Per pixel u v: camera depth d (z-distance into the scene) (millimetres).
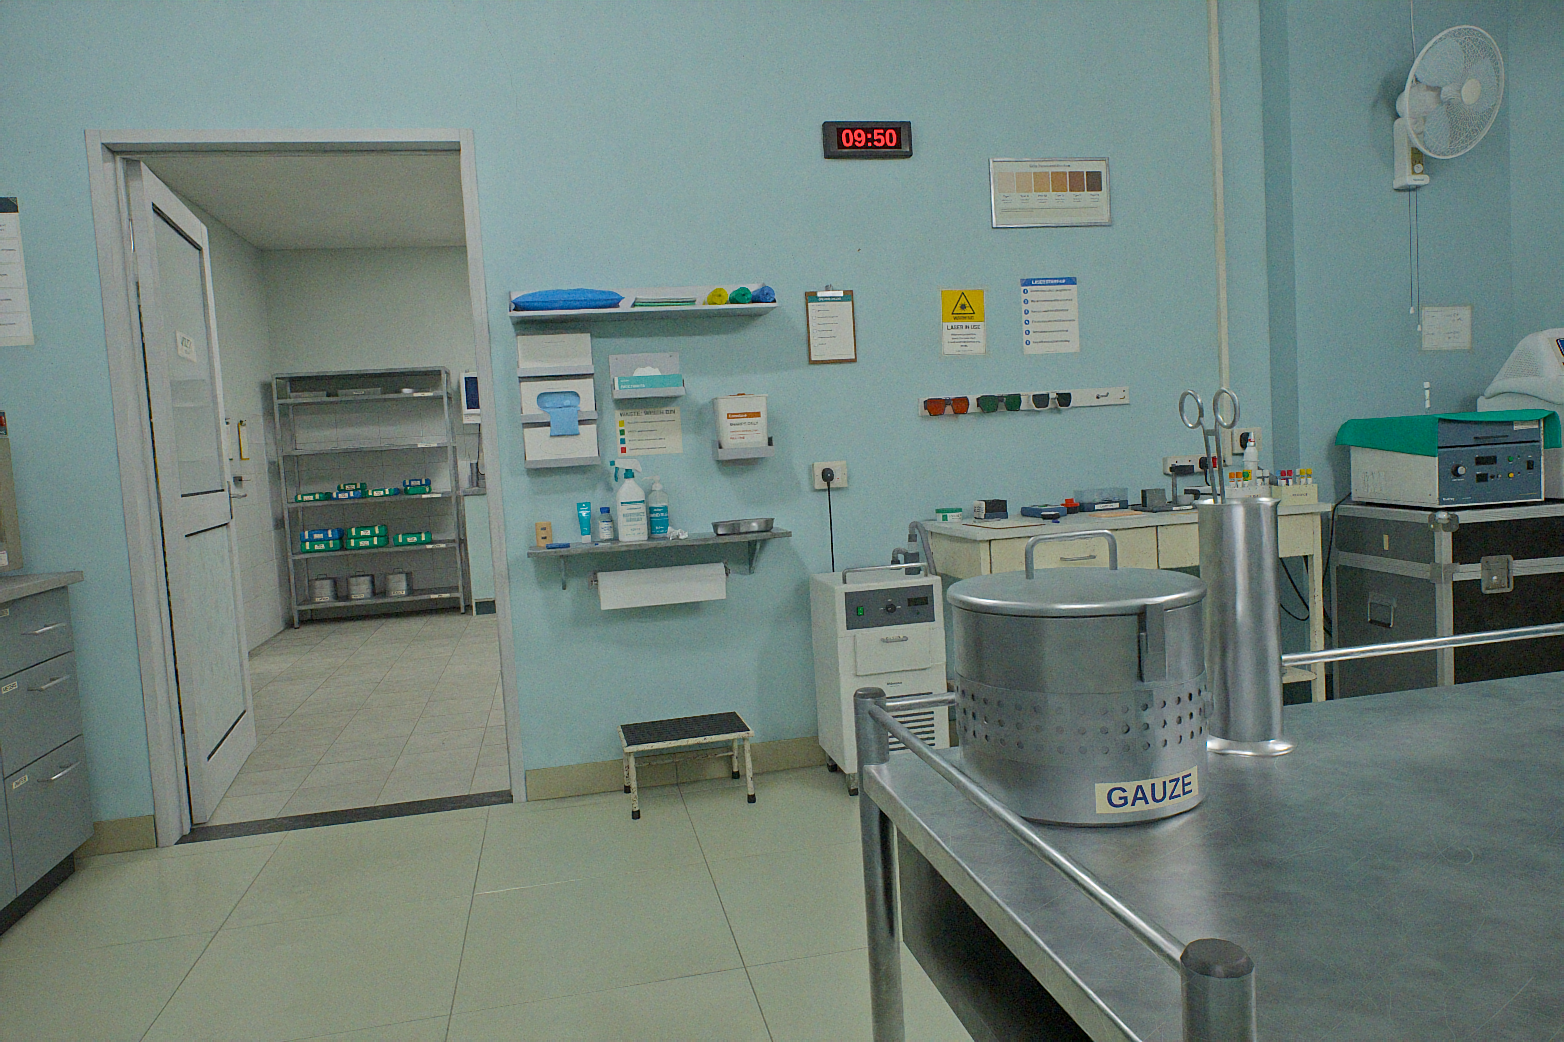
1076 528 3241
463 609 7755
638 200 3432
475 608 7626
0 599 2591
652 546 3286
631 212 3429
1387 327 3849
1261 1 3826
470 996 2225
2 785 2613
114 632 3187
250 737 4255
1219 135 3813
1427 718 832
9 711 2672
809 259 3556
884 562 3667
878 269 3606
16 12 3048
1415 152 3761
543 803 3427
